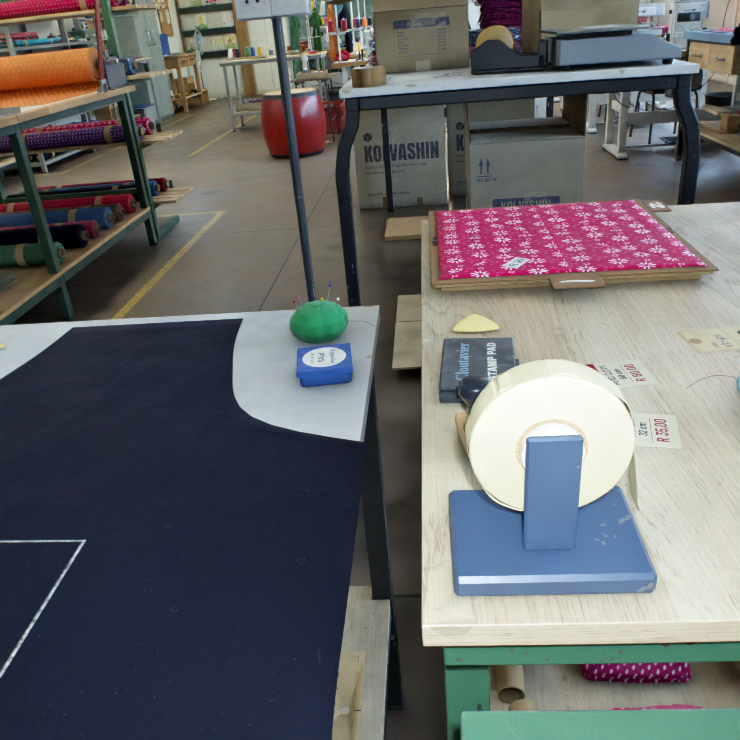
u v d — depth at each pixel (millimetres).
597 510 453
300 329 842
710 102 5623
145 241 4219
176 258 3843
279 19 1648
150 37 9802
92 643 457
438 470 534
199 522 562
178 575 509
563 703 936
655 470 511
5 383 826
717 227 1015
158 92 10038
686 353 671
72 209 3609
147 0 9731
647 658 418
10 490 624
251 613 470
